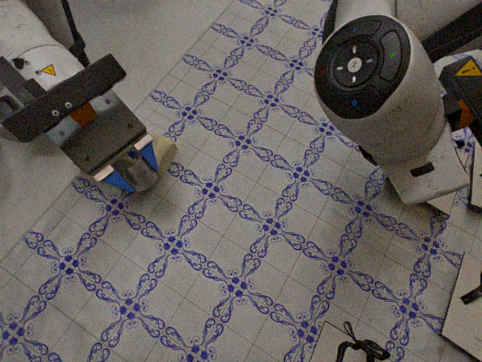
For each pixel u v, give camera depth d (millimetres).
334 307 411
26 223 445
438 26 203
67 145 318
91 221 447
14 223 444
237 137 509
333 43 199
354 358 382
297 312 408
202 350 387
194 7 628
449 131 260
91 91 273
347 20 203
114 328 394
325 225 455
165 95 538
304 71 568
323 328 396
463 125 304
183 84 549
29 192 463
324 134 516
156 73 558
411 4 204
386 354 380
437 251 445
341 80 195
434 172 270
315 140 511
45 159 485
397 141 225
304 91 550
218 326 398
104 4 623
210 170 485
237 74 561
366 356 373
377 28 178
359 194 476
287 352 389
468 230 458
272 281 422
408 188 285
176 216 454
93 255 429
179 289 415
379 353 388
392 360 389
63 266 422
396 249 444
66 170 479
